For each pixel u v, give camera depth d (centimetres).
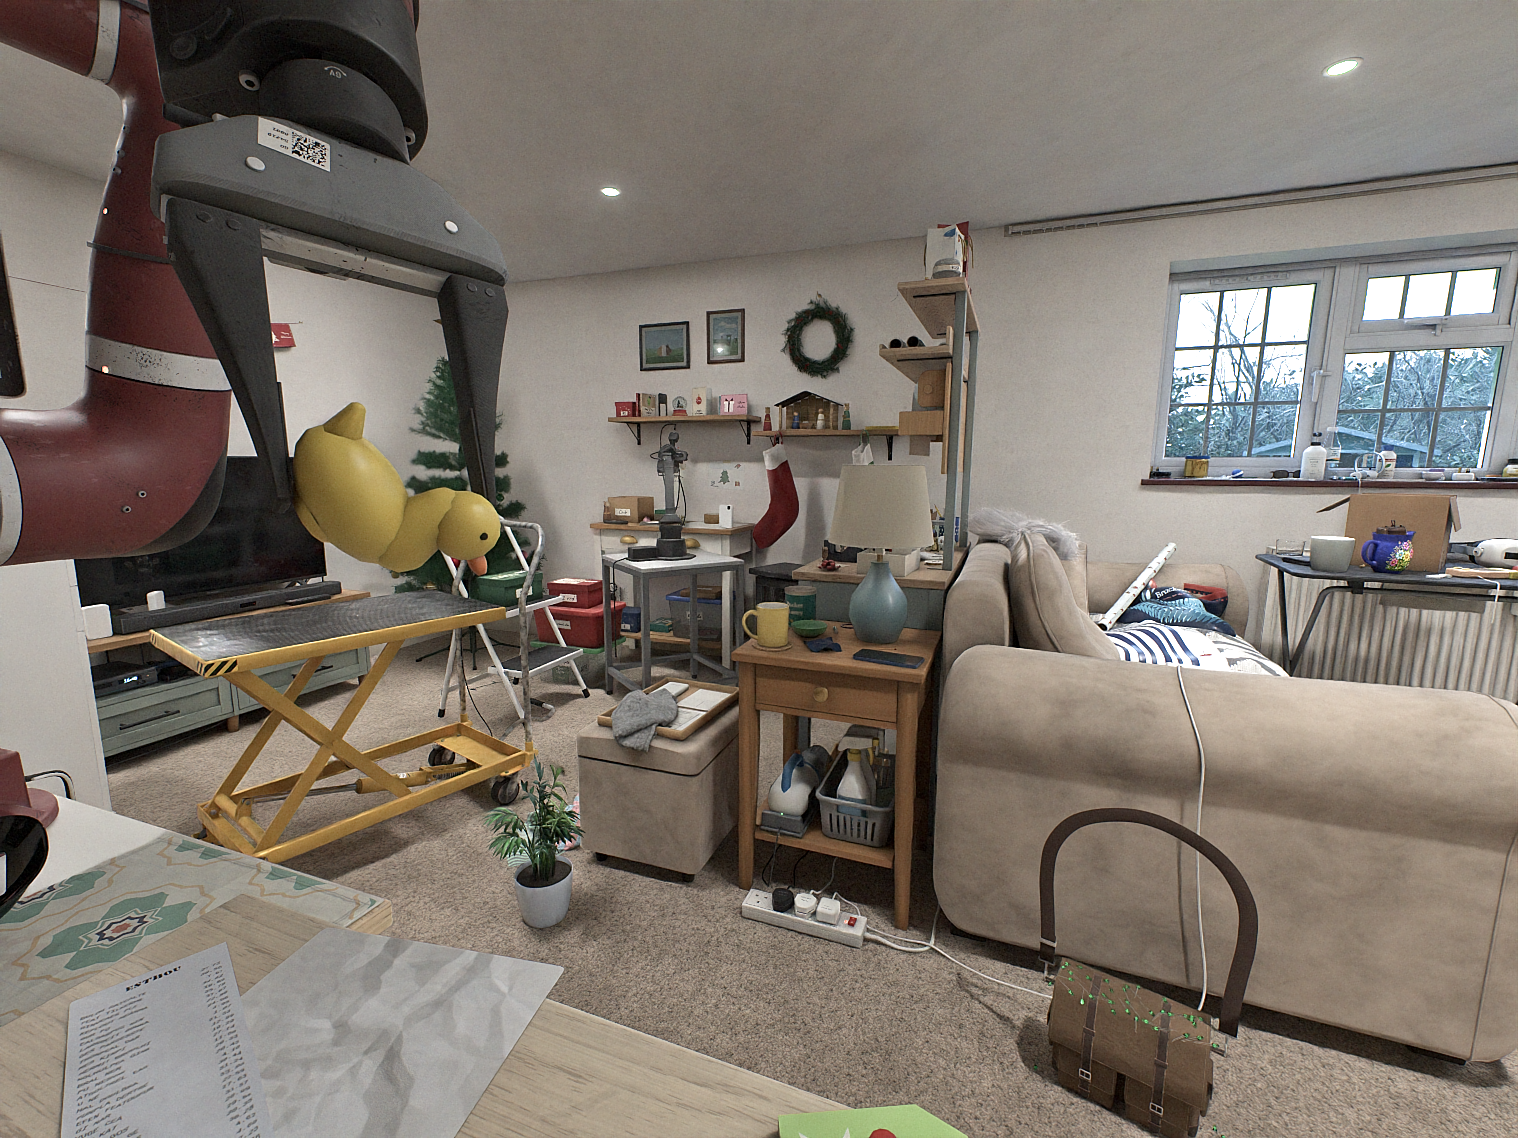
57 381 243.3
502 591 272.9
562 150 222.5
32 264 235.7
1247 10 153.7
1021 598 154.6
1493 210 235.5
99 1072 29.2
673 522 290.7
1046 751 130.3
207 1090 28.2
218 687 256.3
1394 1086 116.7
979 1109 111.4
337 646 163.5
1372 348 267.1
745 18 156.3
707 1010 130.9
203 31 28.5
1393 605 236.8
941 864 144.9
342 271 30.1
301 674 193.5
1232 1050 123.2
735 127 206.5
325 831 167.7
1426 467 267.4
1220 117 200.4
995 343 298.4
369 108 29.1
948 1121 109.4
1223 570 260.1
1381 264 263.2
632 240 311.5
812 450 335.8
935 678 185.0
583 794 174.2
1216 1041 125.0
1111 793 129.0
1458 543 230.0
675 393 358.8
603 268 356.7
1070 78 180.1
